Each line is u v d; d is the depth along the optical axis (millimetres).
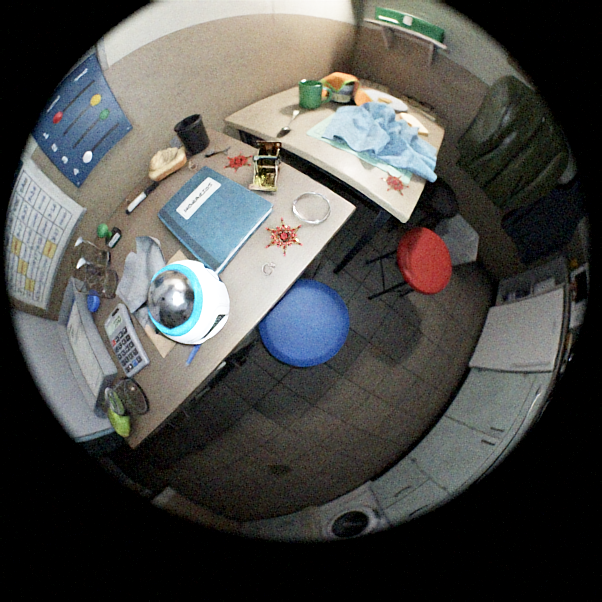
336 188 1258
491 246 854
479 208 788
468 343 853
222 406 765
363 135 418
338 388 824
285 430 721
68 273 242
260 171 367
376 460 575
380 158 381
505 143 308
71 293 231
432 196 719
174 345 249
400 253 631
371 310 977
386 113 390
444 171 845
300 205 340
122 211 348
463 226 975
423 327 927
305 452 650
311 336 526
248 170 373
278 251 309
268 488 467
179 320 163
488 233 825
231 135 566
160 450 499
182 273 186
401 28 194
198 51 207
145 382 214
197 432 662
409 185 368
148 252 298
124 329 232
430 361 844
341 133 388
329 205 332
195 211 317
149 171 356
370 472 520
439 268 597
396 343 904
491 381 444
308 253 309
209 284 201
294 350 510
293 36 322
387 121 398
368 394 801
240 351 717
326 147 402
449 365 815
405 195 356
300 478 536
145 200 356
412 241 634
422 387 783
